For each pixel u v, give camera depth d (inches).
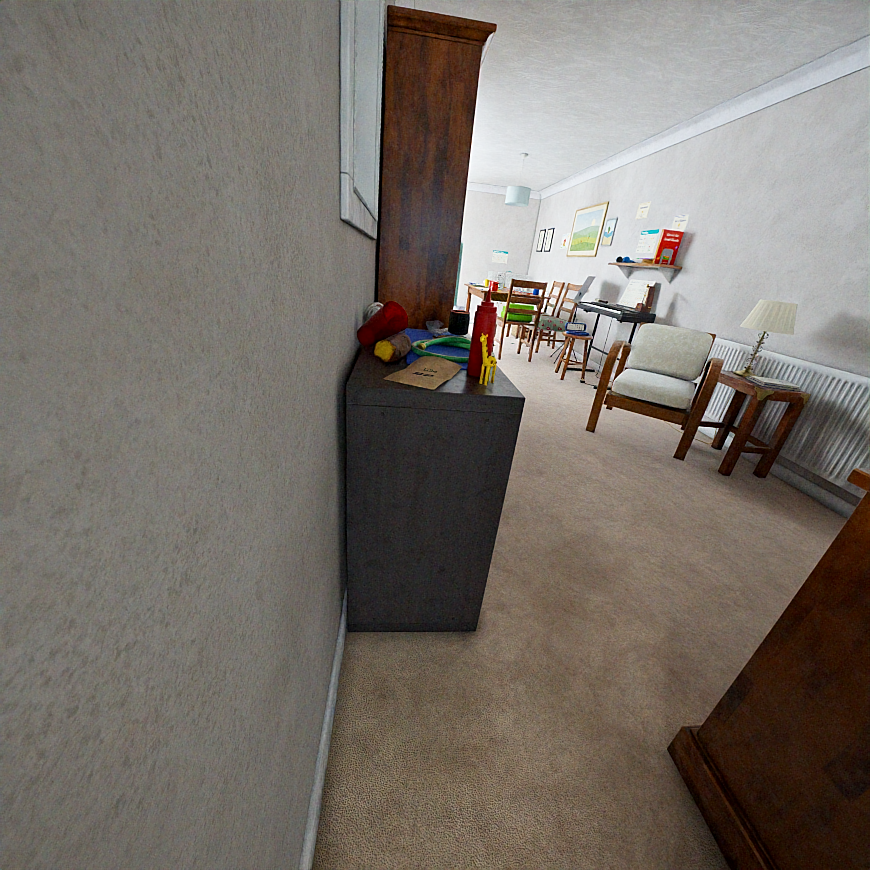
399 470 34.05
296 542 19.43
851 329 77.50
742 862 26.60
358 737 33.48
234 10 9.40
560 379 154.93
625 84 104.29
